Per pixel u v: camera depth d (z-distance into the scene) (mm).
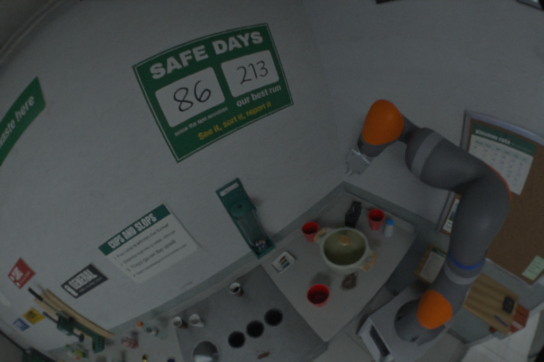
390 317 610
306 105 883
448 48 297
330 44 729
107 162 514
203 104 641
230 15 552
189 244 791
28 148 276
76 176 448
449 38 270
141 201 627
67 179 426
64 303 437
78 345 478
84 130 428
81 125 415
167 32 470
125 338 607
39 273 342
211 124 683
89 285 540
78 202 472
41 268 355
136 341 679
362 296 681
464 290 229
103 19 309
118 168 544
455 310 251
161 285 777
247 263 1019
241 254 981
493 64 169
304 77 823
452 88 368
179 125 621
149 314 781
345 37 637
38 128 293
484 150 328
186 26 494
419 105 533
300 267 951
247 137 782
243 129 761
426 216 720
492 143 286
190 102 613
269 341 640
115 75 433
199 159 707
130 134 536
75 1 183
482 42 165
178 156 656
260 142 822
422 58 412
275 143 864
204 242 836
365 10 468
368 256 734
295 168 976
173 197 696
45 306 330
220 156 749
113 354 554
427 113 517
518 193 202
